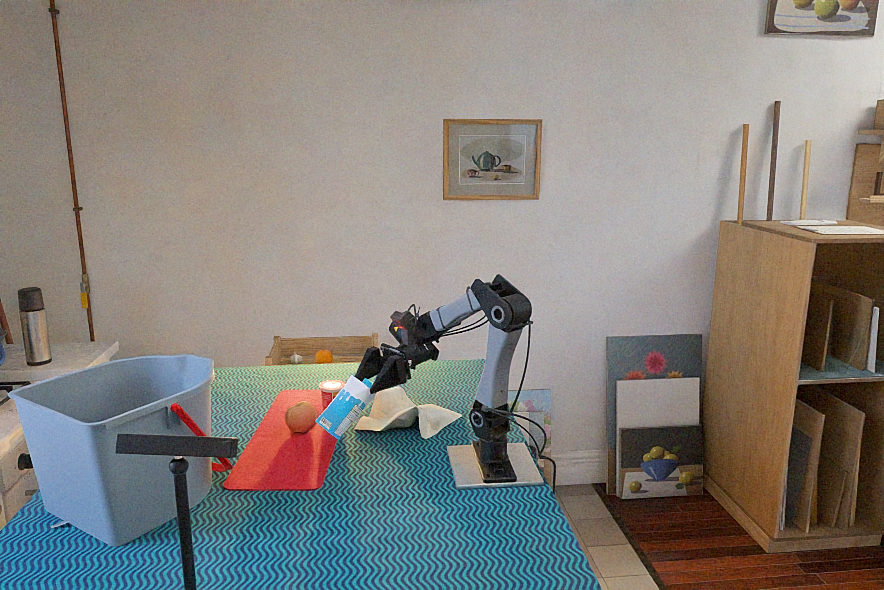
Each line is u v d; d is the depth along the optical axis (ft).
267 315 9.695
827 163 10.143
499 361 4.885
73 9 8.525
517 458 5.258
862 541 9.198
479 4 9.065
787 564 8.831
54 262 9.194
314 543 4.226
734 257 9.698
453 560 4.064
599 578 8.541
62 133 8.838
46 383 4.550
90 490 4.110
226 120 9.033
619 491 10.428
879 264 9.075
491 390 4.955
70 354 8.028
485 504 4.674
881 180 10.086
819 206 10.286
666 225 10.075
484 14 9.101
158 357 5.058
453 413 6.076
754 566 8.787
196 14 8.699
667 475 10.430
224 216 9.313
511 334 4.797
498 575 3.928
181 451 3.169
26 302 7.444
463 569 3.981
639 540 9.337
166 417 4.296
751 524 9.421
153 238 9.271
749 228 9.303
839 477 9.078
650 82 9.564
